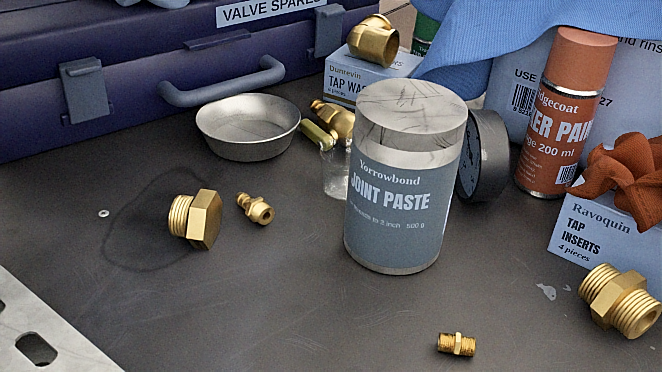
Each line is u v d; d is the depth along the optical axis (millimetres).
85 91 558
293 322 431
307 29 698
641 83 527
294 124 603
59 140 579
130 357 400
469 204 553
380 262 466
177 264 471
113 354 401
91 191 537
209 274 464
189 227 464
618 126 555
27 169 557
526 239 518
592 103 510
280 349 412
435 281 472
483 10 547
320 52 710
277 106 631
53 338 331
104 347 405
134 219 510
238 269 470
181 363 398
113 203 525
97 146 593
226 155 577
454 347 409
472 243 510
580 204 471
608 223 464
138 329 419
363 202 446
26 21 536
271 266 475
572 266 495
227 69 657
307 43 708
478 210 547
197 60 629
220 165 579
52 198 526
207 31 619
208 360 402
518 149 633
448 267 485
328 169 584
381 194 431
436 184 427
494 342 427
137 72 594
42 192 532
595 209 466
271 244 495
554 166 543
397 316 441
